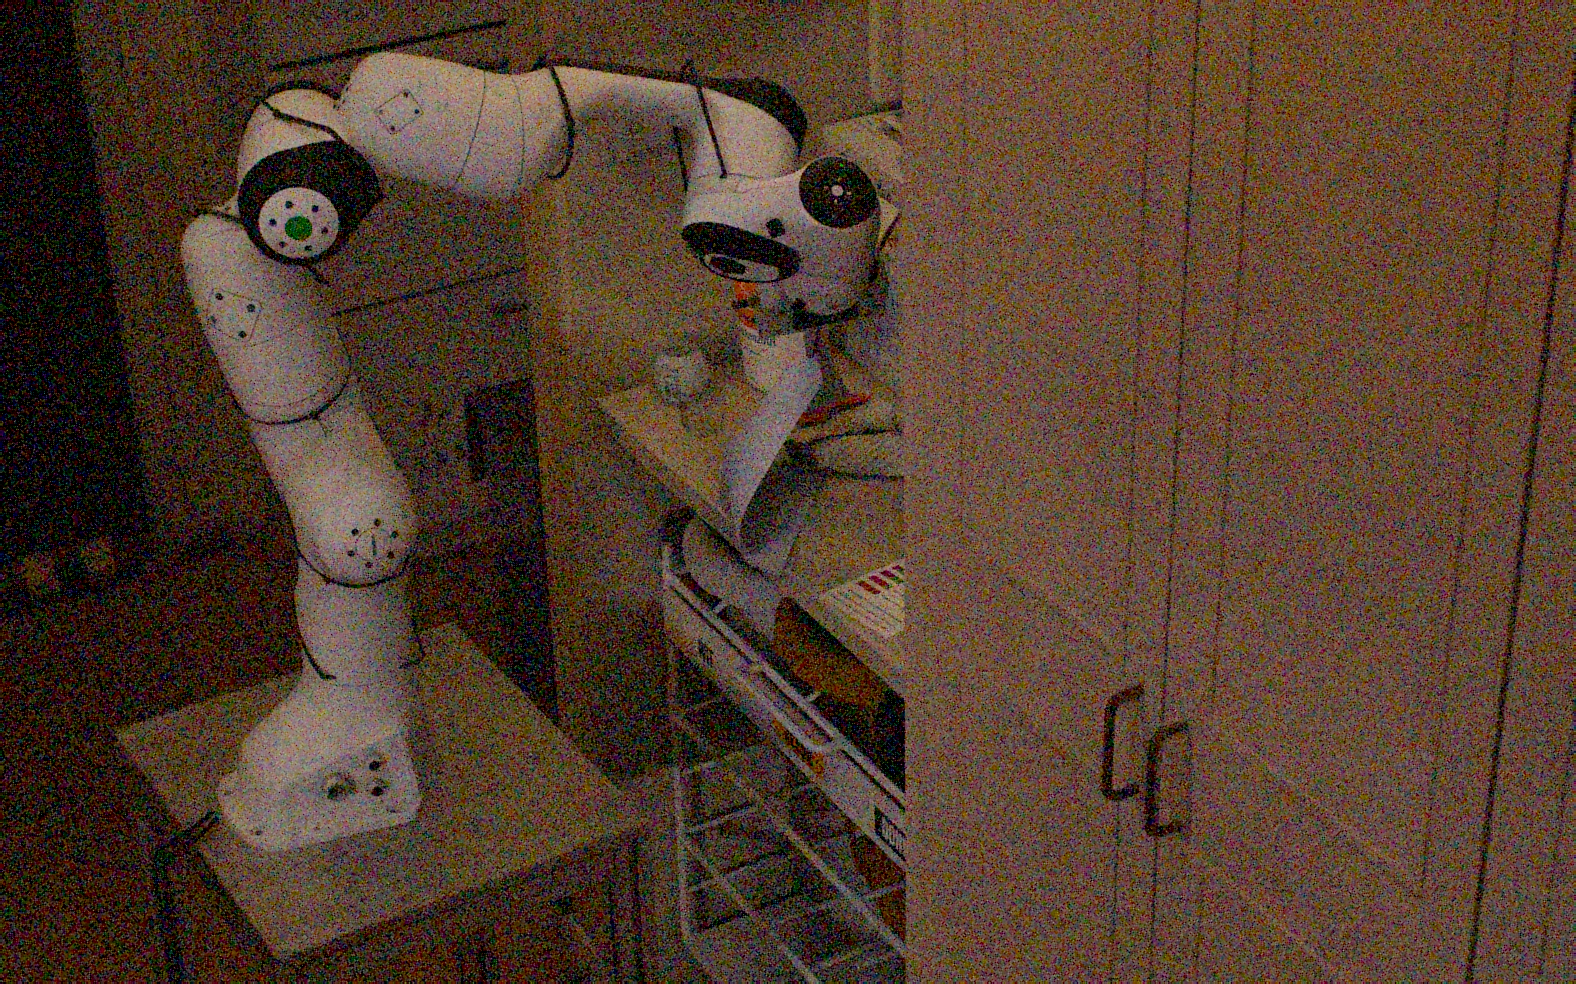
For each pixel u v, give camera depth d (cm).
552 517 331.1
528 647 369.0
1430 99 173.1
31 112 421.5
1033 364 223.8
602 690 336.6
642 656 337.6
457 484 452.5
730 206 247.0
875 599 275.2
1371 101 178.1
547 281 312.8
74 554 448.9
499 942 369.8
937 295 234.8
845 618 272.4
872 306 268.0
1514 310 171.3
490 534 463.6
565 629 337.3
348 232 237.4
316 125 236.4
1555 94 163.2
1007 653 240.3
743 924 356.0
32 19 415.0
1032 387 224.9
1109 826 231.8
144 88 428.9
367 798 270.6
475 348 443.4
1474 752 186.2
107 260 437.7
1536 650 177.8
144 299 442.3
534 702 373.0
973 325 230.7
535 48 298.2
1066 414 221.3
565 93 244.1
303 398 250.1
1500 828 185.8
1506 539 177.6
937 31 223.6
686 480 298.0
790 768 326.3
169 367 450.8
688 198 250.4
